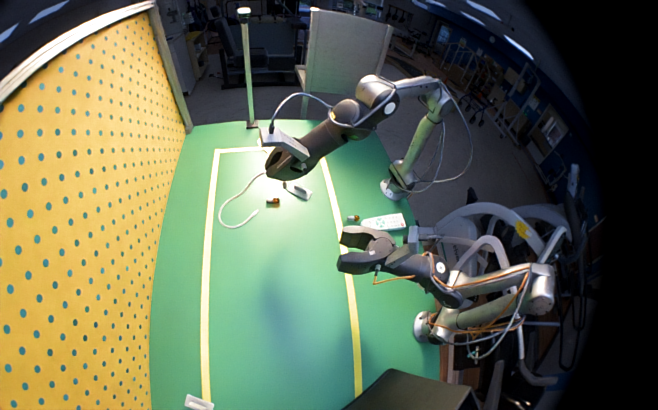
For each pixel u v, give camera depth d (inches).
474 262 35.97
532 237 16.29
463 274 11.61
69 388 7.14
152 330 20.76
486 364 18.75
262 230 26.15
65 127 9.43
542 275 3.98
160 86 23.44
